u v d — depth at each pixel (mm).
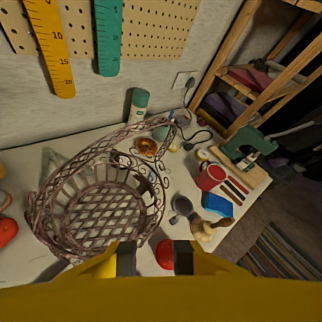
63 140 589
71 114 564
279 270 1279
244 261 1240
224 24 676
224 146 769
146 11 436
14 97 430
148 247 449
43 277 363
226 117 934
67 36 377
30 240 393
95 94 557
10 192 443
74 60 440
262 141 636
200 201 590
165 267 421
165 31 509
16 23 326
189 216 541
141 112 632
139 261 424
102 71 453
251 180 706
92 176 533
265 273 1234
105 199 498
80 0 350
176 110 933
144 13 436
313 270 1364
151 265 426
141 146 643
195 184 633
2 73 384
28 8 303
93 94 553
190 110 1005
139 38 476
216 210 560
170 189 586
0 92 408
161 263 422
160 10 456
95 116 635
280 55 1316
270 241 1408
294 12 947
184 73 744
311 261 1407
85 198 483
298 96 1387
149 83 670
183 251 79
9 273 356
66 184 494
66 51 372
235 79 796
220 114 953
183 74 745
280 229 1515
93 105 588
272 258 1320
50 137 589
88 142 615
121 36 416
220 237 527
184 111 951
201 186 610
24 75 406
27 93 438
